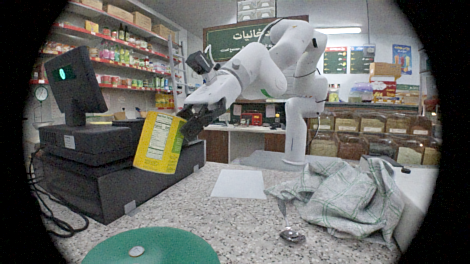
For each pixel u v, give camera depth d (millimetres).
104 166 388
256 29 1906
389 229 258
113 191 355
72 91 461
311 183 425
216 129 2056
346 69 4093
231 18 3526
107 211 341
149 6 2944
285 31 576
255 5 2066
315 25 3684
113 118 2383
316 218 343
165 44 3323
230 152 2084
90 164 372
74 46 1731
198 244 293
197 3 2938
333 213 336
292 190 441
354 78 4064
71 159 402
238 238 324
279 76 454
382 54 3764
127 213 384
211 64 365
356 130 1614
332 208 330
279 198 456
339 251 280
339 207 322
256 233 337
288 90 1896
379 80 3872
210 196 481
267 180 588
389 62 3734
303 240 314
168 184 523
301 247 296
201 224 363
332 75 4227
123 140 432
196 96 373
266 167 809
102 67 2312
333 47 4121
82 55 390
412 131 1433
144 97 3101
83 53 391
